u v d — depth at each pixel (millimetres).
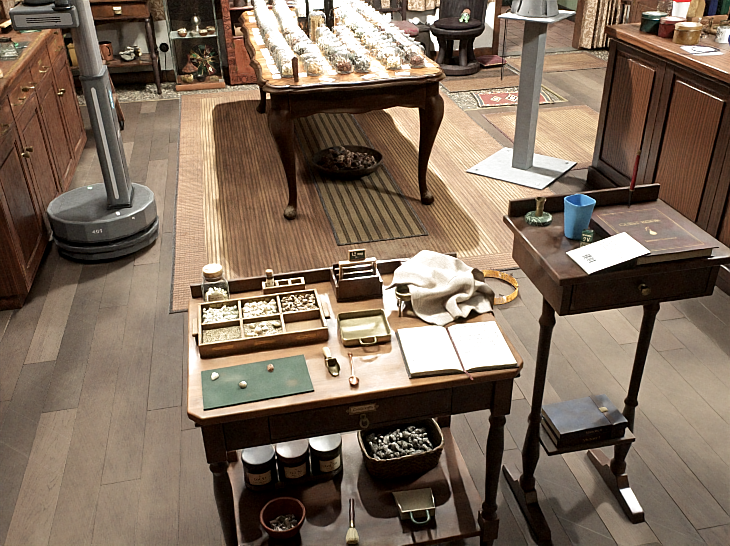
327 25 4487
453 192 4299
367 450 2106
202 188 4433
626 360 2849
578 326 3059
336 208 4128
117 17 5907
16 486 2346
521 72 4280
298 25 4478
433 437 2132
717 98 3185
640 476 2322
